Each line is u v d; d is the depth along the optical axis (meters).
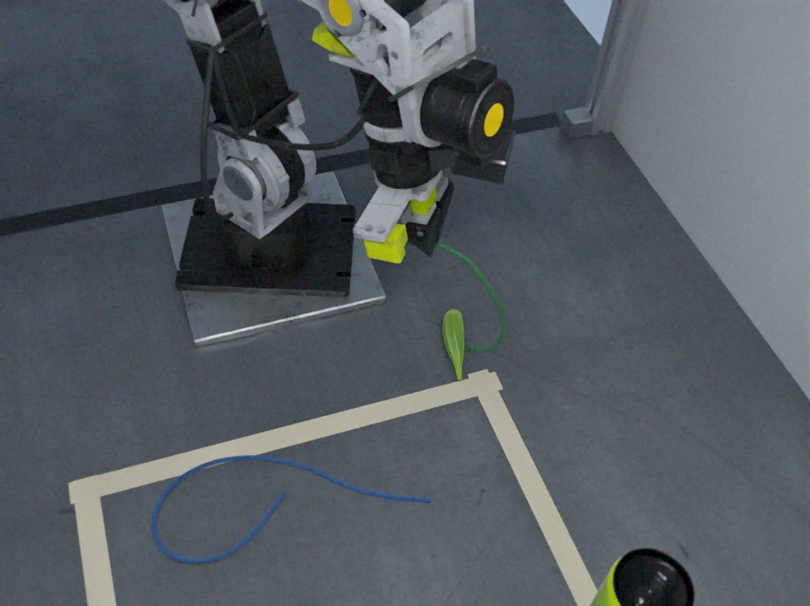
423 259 0.962
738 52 0.849
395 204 0.695
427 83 0.617
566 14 2.901
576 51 2.771
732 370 0.885
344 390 0.850
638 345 0.900
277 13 2.834
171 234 0.954
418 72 0.604
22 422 0.813
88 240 0.959
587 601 0.728
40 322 0.886
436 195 0.719
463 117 0.600
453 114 0.606
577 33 2.834
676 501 0.790
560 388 0.862
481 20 2.858
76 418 0.818
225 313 0.888
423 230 0.739
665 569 0.590
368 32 0.586
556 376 0.871
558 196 1.035
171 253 0.952
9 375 0.845
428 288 0.936
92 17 2.776
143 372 0.853
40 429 0.809
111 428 0.813
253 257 0.905
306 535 0.754
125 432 0.811
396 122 0.656
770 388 0.873
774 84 0.812
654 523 0.775
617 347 0.897
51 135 2.416
